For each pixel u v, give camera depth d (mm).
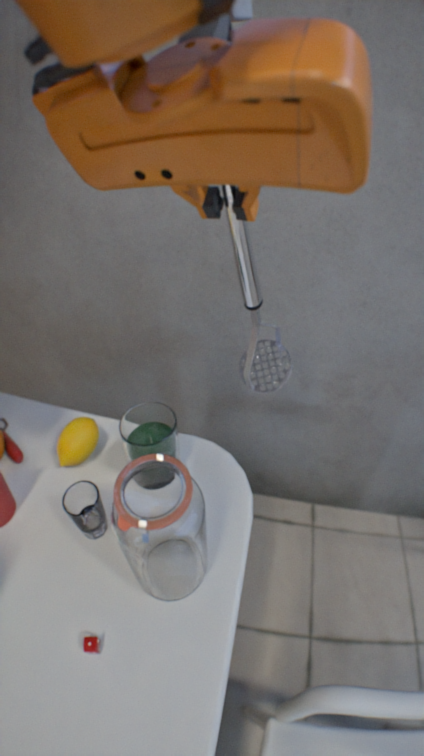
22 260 804
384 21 370
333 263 693
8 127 567
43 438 467
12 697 201
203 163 154
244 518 400
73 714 207
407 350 784
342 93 90
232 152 142
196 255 737
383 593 968
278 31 93
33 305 897
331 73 85
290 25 92
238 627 876
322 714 684
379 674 763
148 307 843
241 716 679
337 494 1185
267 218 660
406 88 443
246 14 124
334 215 630
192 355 915
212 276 763
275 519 1185
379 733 381
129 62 120
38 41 68
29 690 212
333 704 293
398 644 830
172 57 112
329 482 1149
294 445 1062
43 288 854
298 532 1147
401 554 1082
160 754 196
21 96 519
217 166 154
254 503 1234
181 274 772
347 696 292
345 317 766
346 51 87
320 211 630
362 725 652
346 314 761
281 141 128
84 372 1031
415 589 973
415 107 461
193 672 259
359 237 647
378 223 620
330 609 929
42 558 323
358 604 941
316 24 89
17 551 322
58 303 879
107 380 1034
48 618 273
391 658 798
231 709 692
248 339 853
